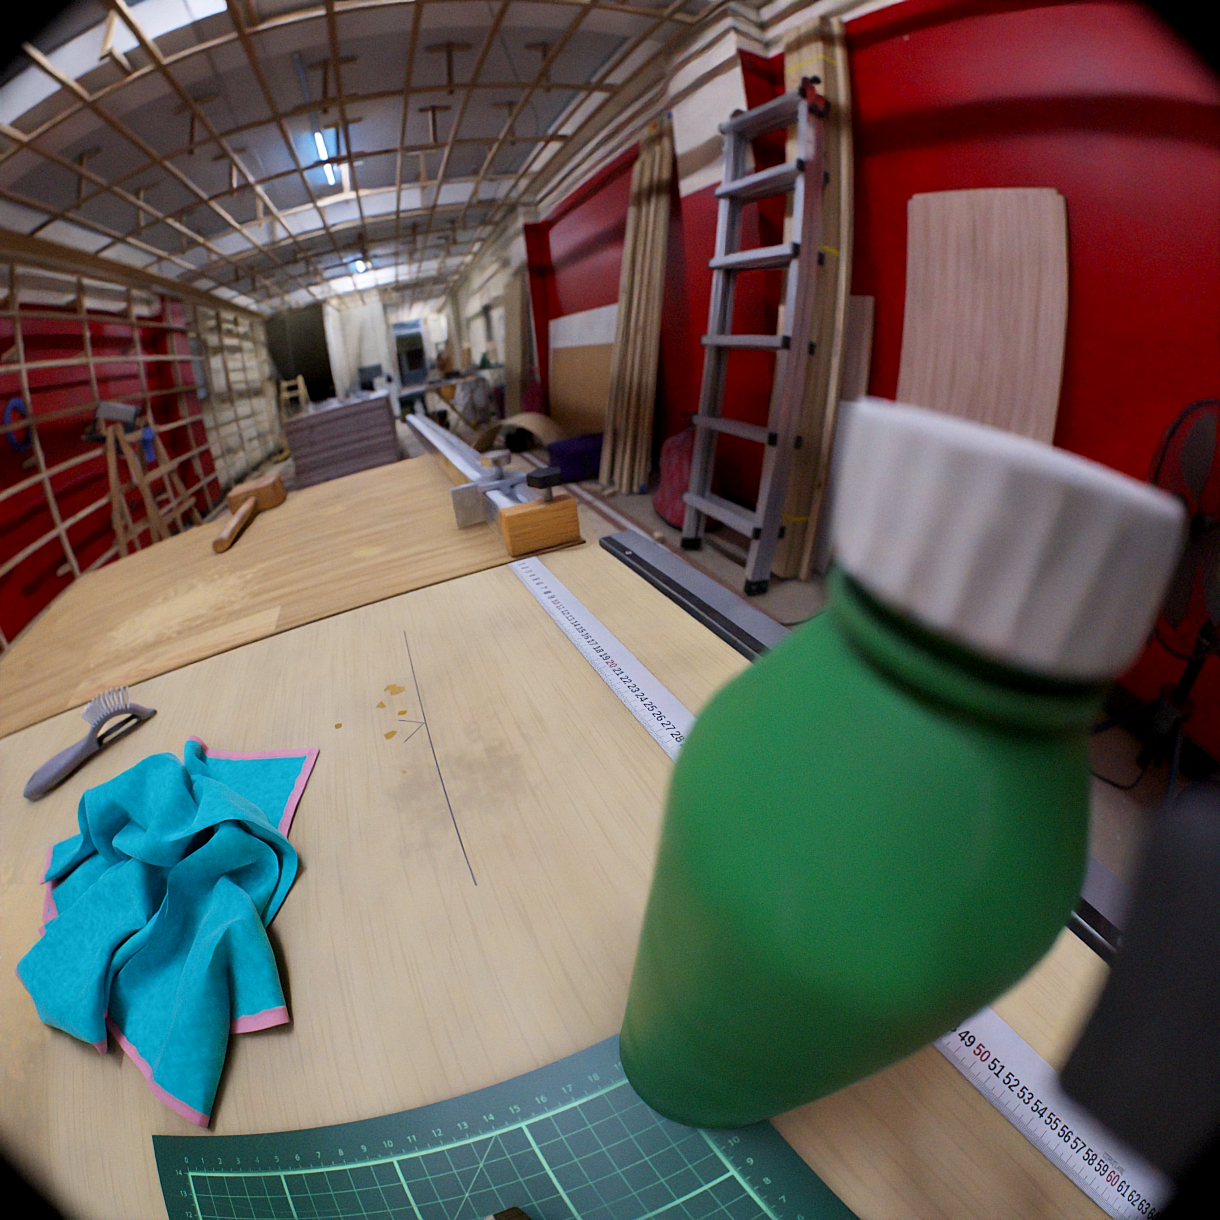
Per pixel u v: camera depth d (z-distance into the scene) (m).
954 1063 0.098
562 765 0.260
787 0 0.875
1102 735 0.961
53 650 0.433
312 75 1.323
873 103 0.975
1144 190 0.386
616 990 0.153
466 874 0.203
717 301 1.716
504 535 0.503
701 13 1.071
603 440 3.324
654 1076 0.086
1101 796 0.803
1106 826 0.728
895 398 1.578
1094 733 0.785
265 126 1.650
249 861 0.185
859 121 1.077
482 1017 0.144
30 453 1.538
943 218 1.023
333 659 0.365
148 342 3.058
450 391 10.962
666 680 0.315
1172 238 0.394
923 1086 0.095
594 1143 0.098
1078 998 0.095
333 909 0.182
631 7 1.045
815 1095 0.056
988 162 0.776
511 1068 0.126
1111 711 1.001
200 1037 0.100
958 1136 0.072
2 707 0.309
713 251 1.955
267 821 0.211
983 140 0.738
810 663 0.053
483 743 0.278
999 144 0.701
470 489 0.574
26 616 1.415
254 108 1.390
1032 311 0.889
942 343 1.217
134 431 1.812
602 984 0.156
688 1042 0.063
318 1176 0.072
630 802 0.235
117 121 0.604
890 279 1.367
